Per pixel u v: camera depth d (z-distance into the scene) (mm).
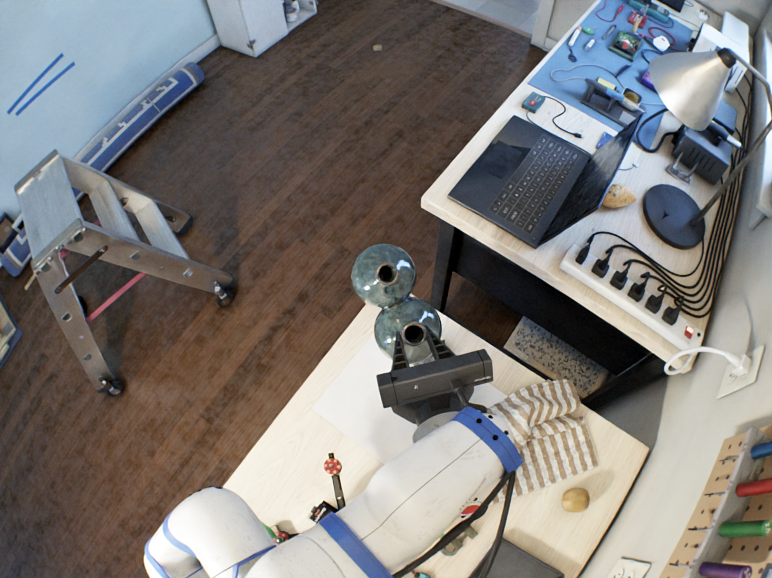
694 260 927
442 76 2285
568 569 718
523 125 1069
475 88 2244
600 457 803
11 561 1277
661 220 948
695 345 814
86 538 1373
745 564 313
